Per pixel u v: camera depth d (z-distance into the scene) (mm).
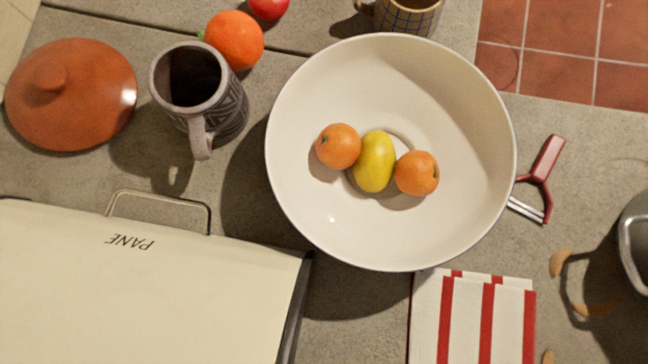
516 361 538
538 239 580
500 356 541
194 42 526
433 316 551
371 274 567
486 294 557
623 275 566
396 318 555
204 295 423
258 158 603
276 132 530
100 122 589
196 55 553
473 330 548
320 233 517
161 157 602
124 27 648
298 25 652
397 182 546
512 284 561
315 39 647
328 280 565
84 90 585
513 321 549
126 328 394
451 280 559
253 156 604
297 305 422
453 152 572
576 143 612
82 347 384
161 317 403
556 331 554
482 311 553
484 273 569
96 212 584
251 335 399
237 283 439
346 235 533
